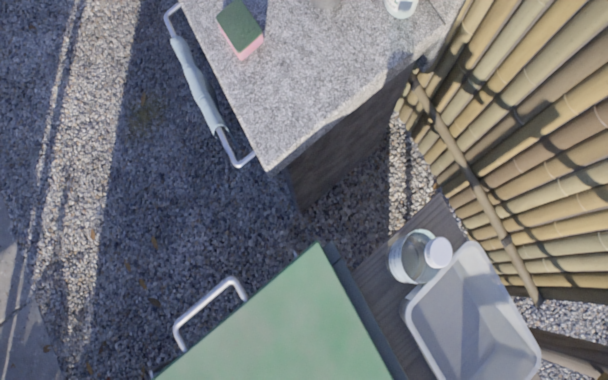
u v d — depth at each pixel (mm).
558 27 589
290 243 1435
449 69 985
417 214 632
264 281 1411
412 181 1454
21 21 1638
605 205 667
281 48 688
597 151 624
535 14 620
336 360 524
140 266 1415
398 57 681
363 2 704
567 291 907
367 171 1470
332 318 536
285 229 1435
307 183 1084
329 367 523
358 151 1247
